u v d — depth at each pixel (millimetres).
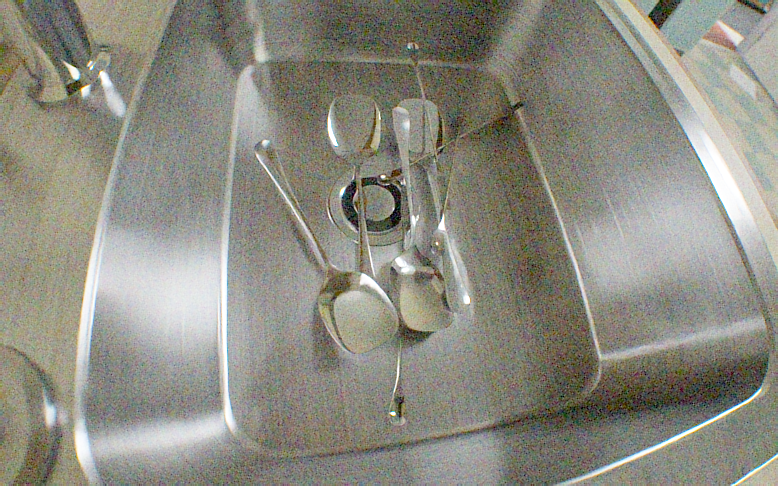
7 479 86
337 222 351
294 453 261
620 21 307
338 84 432
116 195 153
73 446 103
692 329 241
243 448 252
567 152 381
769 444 144
